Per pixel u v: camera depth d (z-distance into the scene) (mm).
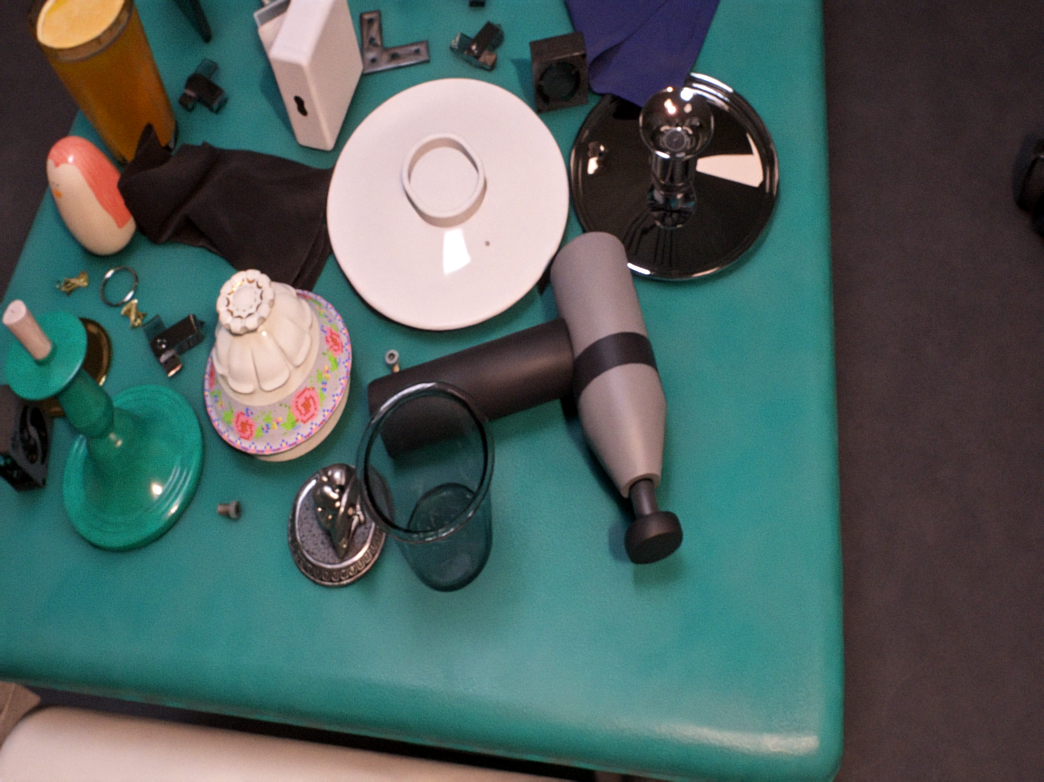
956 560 1160
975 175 1404
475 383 603
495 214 688
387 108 747
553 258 695
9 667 606
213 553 616
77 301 710
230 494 632
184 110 785
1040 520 1174
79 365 537
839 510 626
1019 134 1431
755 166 717
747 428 628
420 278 674
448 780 640
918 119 1456
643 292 678
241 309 581
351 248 691
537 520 610
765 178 712
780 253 686
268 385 597
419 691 571
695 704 556
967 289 1322
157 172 724
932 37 1526
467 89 750
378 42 796
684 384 645
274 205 726
